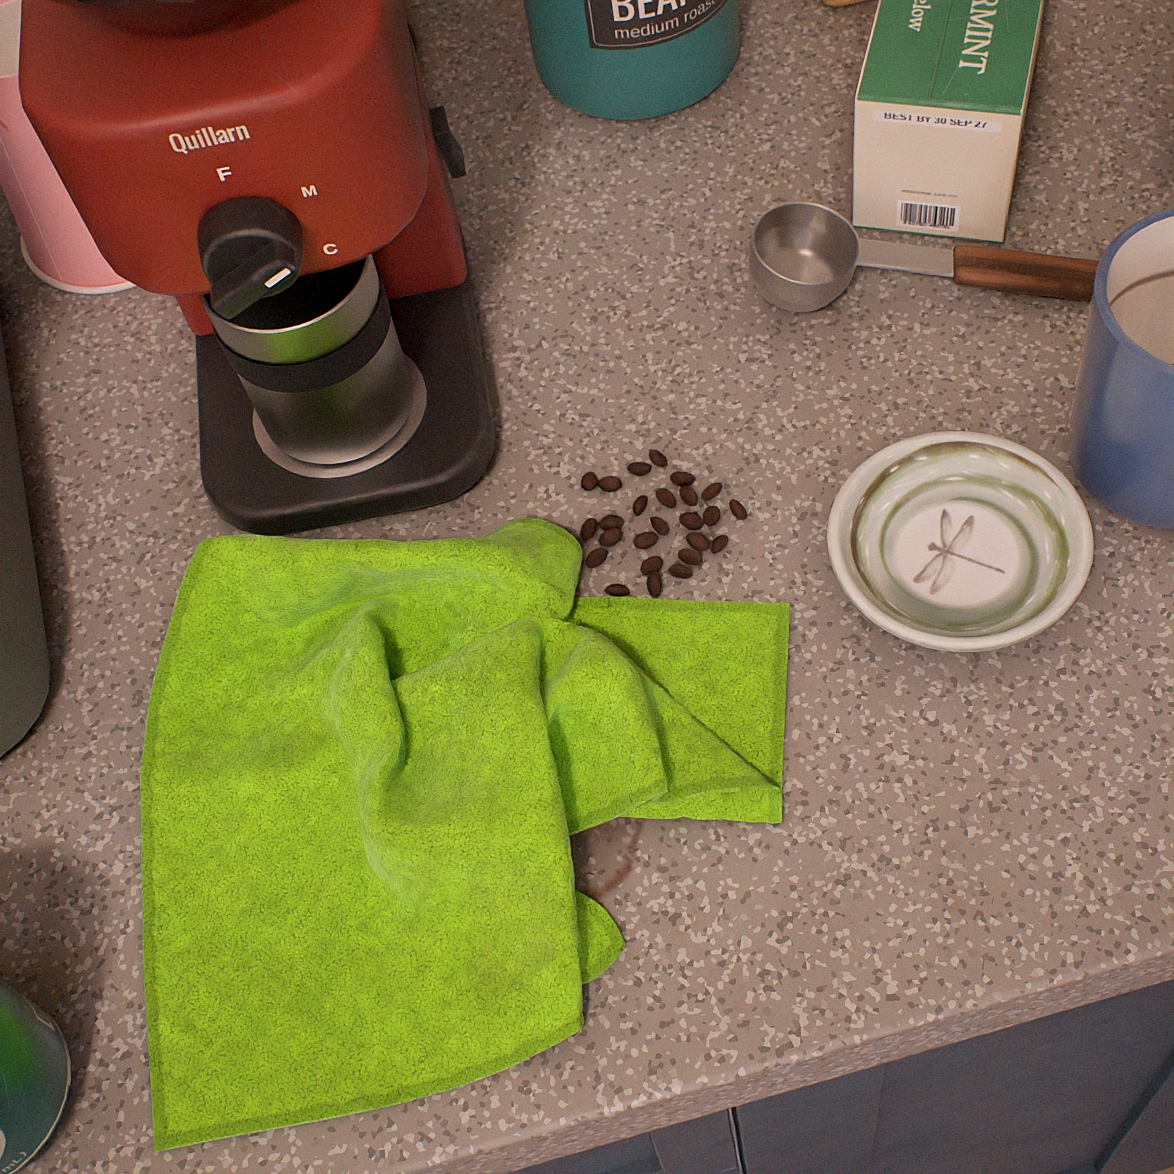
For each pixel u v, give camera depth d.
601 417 0.676
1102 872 0.552
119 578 0.658
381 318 0.606
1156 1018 0.826
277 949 0.565
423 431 0.654
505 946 0.547
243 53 0.508
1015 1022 0.562
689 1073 0.531
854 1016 0.535
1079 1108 0.971
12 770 0.616
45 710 0.629
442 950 0.553
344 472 0.645
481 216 0.744
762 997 0.541
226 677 0.620
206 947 0.567
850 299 0.696
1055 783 0.571
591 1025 0.542
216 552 0.612
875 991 0.539
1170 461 0.579
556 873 0.543
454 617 0.622
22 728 0.610
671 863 0.570
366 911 0.569
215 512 0.670
